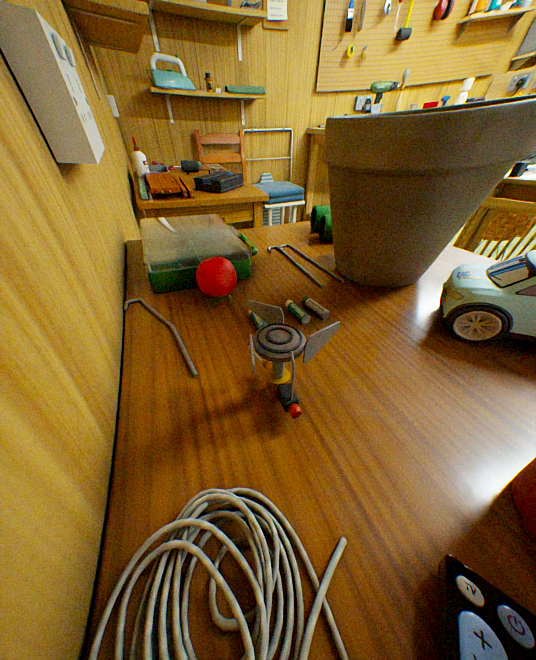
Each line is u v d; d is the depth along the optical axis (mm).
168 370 310
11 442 127
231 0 2142
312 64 2476
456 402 278
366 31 2496
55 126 279
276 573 173
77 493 173
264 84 2416
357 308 412
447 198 351
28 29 252
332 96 2647
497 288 324
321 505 205
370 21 2476
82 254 284
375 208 375
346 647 160
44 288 186
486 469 230
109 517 203
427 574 182
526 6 2820
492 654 149
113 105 1820
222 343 347
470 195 356
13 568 121
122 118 2220
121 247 553
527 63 3218
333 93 2638
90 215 368
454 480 222
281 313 258
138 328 373
